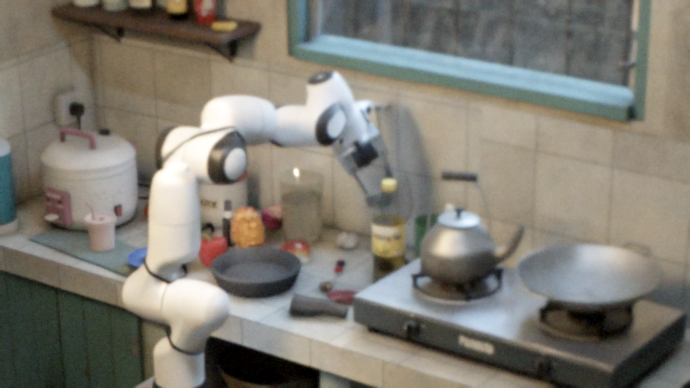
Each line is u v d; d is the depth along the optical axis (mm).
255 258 4274
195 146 3629
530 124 3972
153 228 3660
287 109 3961
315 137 3897
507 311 3763
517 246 3804
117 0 4570
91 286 4359
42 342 4608
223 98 3684
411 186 4280
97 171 4474
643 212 3858
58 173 4501
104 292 4335
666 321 3668
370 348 3849
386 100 4228
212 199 4515
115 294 4310
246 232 4307
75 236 4555
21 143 4747
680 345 3763
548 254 3776
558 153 3951
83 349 4504
